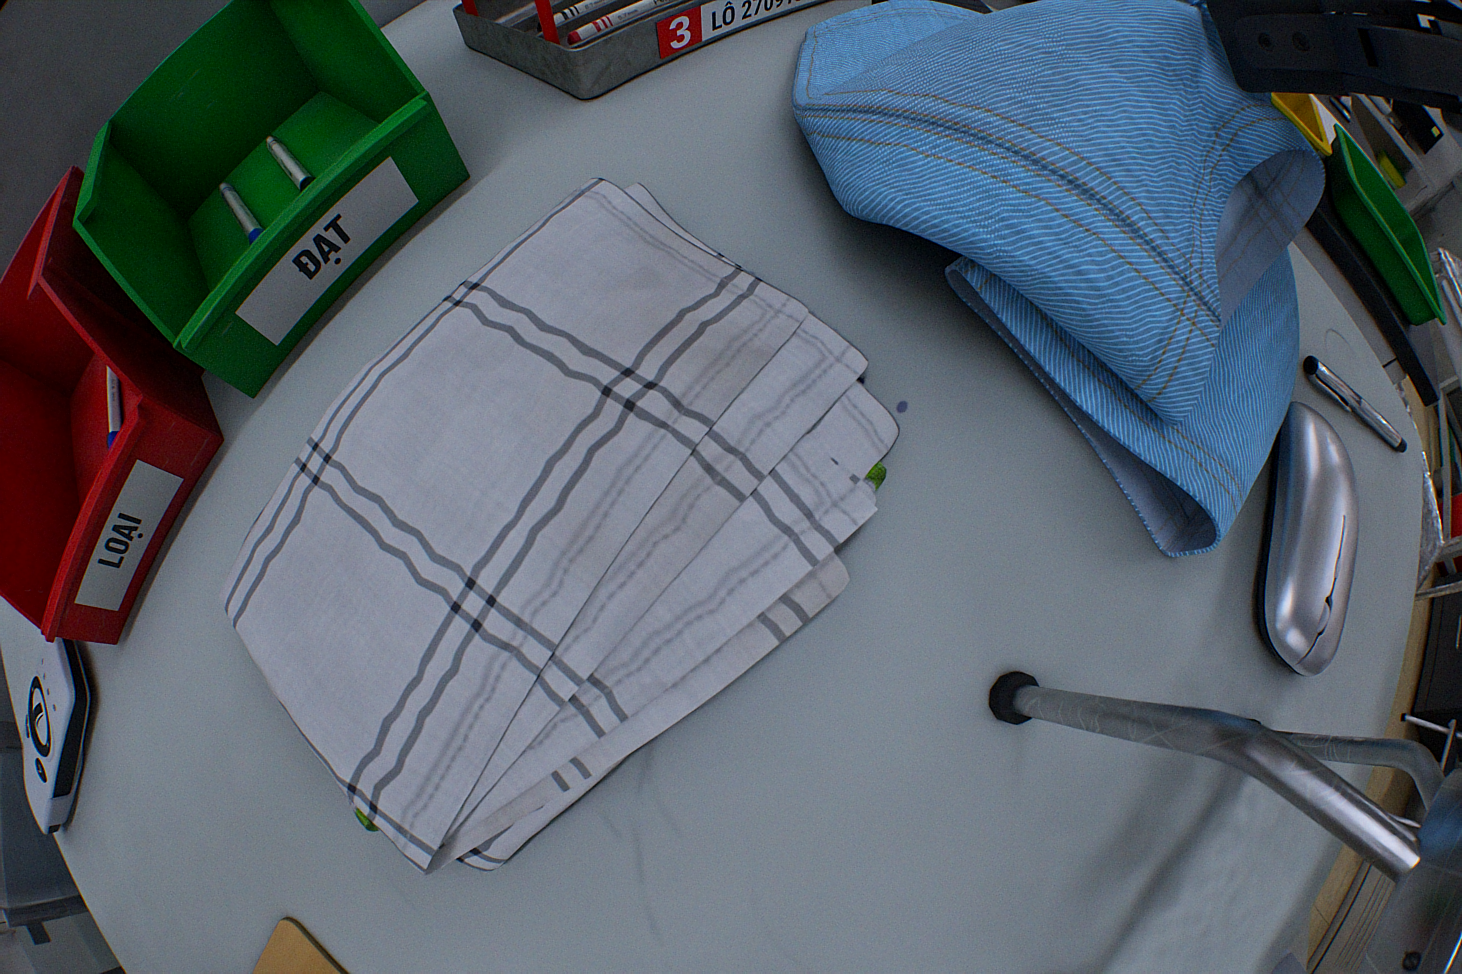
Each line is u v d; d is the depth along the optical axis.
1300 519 0.120
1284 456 0.134
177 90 0.116
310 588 0.106
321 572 0.108
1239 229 0.106
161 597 0.132
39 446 0.114
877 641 0.132
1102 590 0.135
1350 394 0.145
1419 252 0.143
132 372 0.101
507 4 0.196
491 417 0.118
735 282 0.143
